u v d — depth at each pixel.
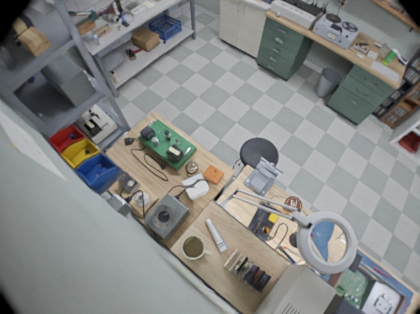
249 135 2.505
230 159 2.377
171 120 2.565
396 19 1.809
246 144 1.750
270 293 0.734
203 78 2.842
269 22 2.288
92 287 0.239
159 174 1.328
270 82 2.843
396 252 1.997
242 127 2.547
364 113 2.330
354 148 2.473
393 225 2.111
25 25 0.762
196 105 2.660
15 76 0.731
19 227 0.213
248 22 2.552
